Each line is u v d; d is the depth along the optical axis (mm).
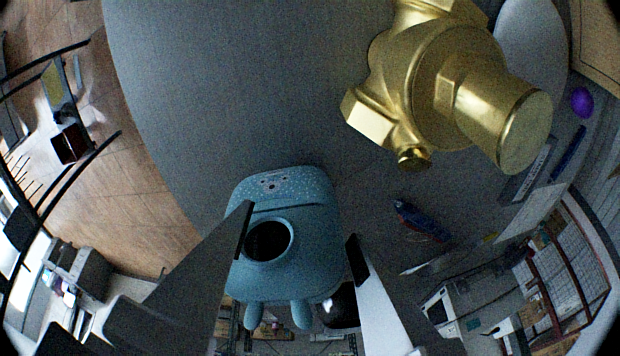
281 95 129
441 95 54
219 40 104
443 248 266
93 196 1341
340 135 148
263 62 115
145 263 2088
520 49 82
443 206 203
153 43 98
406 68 55
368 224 210
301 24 102
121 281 2249
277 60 115
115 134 965
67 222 1686
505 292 303
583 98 82
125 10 77
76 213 1527
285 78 122
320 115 138
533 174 165
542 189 211
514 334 306
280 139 148
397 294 73
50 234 2071
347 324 304
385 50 81
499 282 329
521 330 298
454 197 195
